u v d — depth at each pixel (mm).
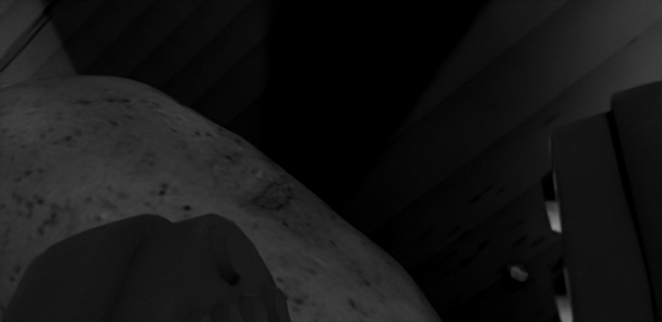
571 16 224
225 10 251
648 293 56
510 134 234
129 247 74
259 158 227
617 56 222
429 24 235
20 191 209
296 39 247
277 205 218
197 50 256
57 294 71
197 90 258
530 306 241
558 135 71
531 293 240
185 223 76
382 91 242
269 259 206
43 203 208
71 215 206
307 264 208
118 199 207
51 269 75
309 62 247
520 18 228
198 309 71
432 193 243
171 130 221
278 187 222
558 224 69
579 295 58
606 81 224
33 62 273
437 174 242
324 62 246
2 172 212
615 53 222
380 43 240
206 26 254
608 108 225
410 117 241
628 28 220
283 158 254
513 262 240
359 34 241
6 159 213
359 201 250
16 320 71
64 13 267
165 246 74
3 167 213
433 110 239
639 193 62
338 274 209
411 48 238
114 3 261
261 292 83
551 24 226
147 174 211
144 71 262
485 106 235
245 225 209
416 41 237
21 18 272
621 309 56
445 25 234
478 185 239
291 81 249
